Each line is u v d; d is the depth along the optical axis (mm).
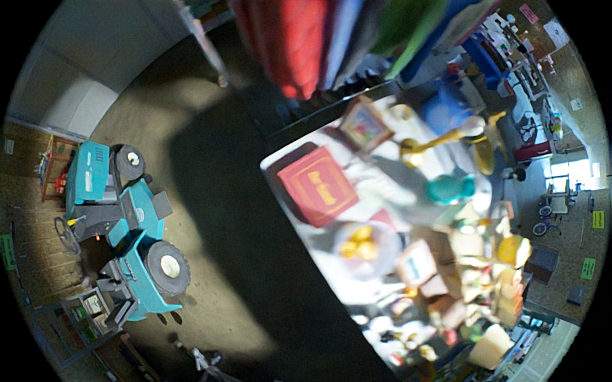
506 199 689
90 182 720
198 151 1445
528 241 1351
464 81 698
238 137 1450
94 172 785
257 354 1343
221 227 1413
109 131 1465
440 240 679
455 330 646
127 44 924
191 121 1460
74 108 825
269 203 1424
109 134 1463
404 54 421
